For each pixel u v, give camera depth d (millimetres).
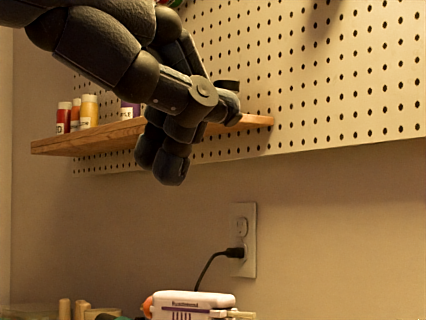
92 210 1609
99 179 1586
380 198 947
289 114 1035
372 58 912
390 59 889
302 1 1019
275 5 1065
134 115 1298
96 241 1590
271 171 1124
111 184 1541
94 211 1601
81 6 312
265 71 1080
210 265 1247
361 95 926
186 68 354
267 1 1080
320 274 1033
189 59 353
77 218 1668
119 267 1504
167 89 332
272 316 1114
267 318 1123
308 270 1052
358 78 930
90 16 312
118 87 325
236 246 1177
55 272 1757
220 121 357
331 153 1021
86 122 1413
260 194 1144
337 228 1008
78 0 311
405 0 873
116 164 1443
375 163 956
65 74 1738
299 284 1067
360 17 931
